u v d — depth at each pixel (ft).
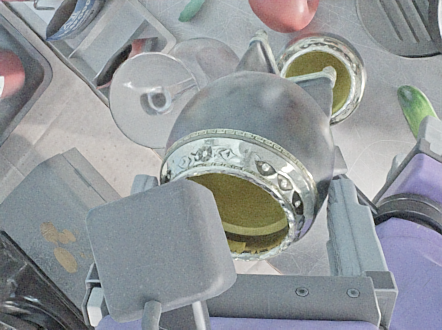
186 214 0.336
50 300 2.030
